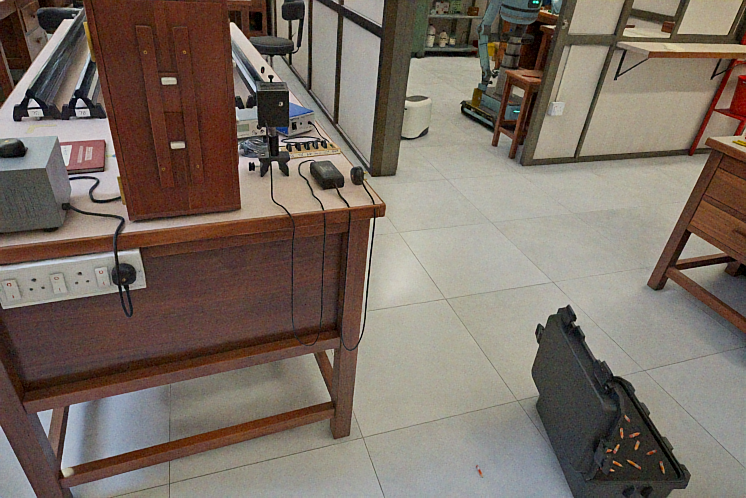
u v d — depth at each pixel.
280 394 1.732
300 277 1.237
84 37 2.341
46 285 0.927
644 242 2.850
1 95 4.159
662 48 3.260
